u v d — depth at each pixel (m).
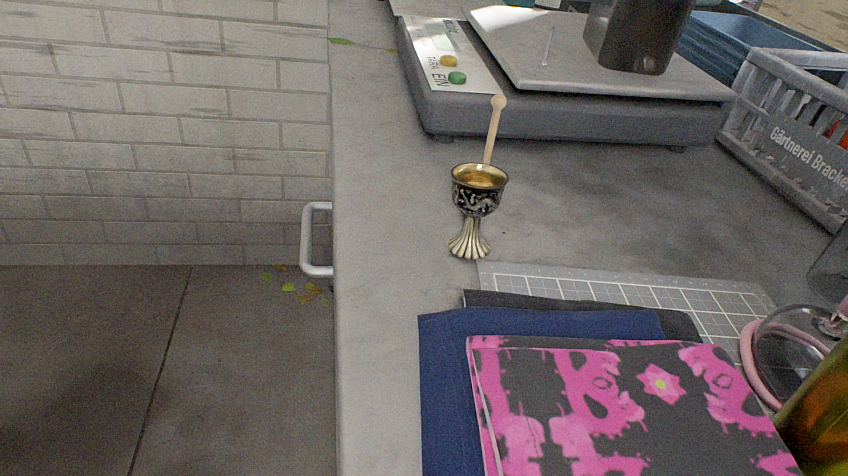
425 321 0.359
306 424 1.277
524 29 0.697
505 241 0.462
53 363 1.329
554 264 0.444
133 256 1.614
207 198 1.532
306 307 1.581
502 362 0.310
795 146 0.571
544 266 0.435
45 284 1.530
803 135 0.562
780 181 0.580
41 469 1.125
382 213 0.473
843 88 0.664
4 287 1.503
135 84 1.309
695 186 0.587
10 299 1.472
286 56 1.319
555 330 0.350
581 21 0.767
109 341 1.400
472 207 0.402
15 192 1.439
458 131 0.574
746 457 0.283
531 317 0.356
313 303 1.597
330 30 0.866
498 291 0.387
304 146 1.475
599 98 0.591
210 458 1.184
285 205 1.578
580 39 0.691
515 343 0.323
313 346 1.468
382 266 0.415
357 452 0.290
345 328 0.360
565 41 0.676
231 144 1.438
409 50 0.670
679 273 0.456
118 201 1.495
